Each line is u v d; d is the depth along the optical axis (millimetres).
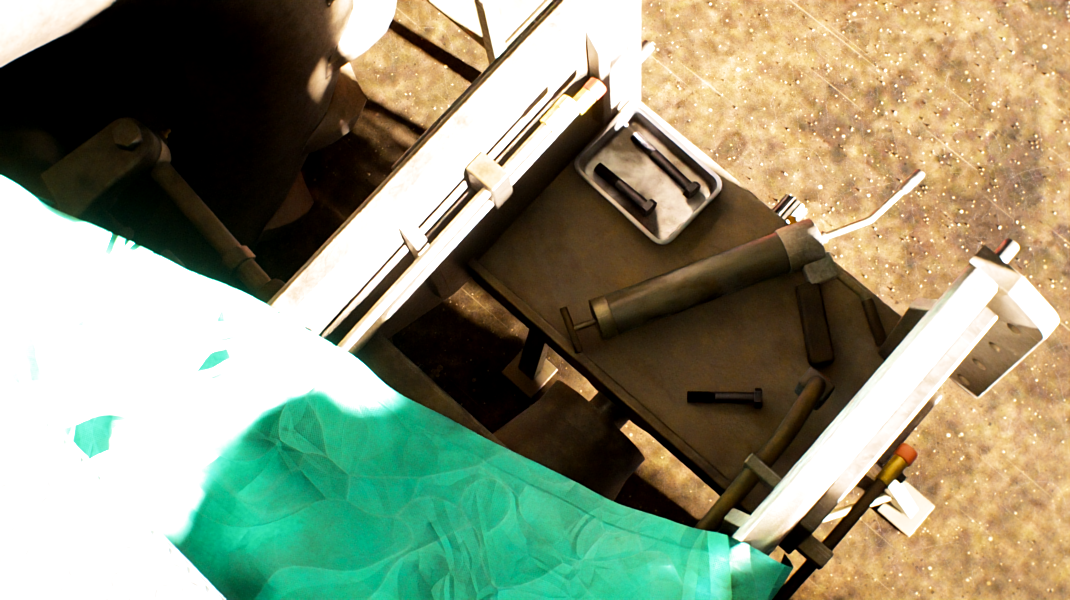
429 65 3329
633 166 2210
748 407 2120
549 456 2160
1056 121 3210
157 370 1730
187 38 2389
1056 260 3139
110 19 2102
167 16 2228
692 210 2189
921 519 3022
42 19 1933
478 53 3328
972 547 3012
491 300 3194
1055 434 3054
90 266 1712
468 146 1832
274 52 2506
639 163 2210
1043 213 3164
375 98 3318
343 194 3270
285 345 1763
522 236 2199
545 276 2183
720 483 2068
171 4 2175
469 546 1816
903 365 1718
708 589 1657
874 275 3156
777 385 2125
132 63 2565
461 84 3313
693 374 2136
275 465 1783
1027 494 3029
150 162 2357
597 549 1776
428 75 3323
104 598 1599
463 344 3176
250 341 1756
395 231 1835
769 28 3300
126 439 1702
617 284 2174
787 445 1843
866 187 3202
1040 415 3065
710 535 1689
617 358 2148
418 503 1830
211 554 1753
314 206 3268
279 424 1799
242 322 1757
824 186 3208
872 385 1716
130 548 1598
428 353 3176
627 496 3080
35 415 1655
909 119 3232
